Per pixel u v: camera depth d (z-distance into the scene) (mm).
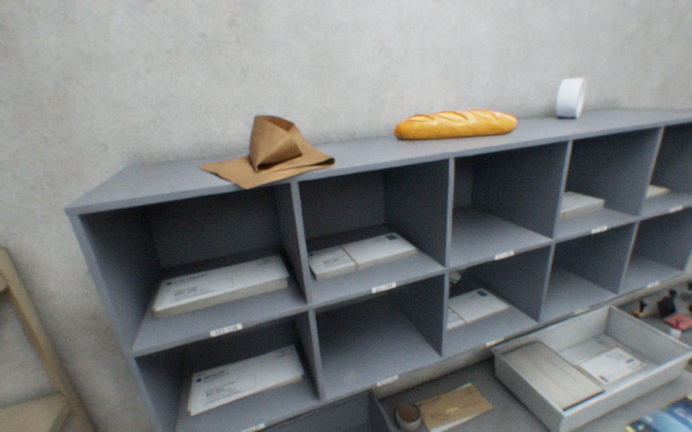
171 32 652
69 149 656
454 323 877
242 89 727
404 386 1218
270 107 758
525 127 839
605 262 967
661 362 1228
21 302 683
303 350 834
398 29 800
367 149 692
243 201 795
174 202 743
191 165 660
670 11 1079
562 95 913
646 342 1268
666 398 1116
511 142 650
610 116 928
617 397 1058
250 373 762
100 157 678
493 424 1073
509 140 674
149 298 651
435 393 1197
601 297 948
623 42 1053
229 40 689
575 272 1065
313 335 630
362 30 773
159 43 651
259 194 802
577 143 981
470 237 820
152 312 615
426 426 1083
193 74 687
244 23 689
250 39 702
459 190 1005
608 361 1262
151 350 529
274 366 777
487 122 731
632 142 845
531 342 1269
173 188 488
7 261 666
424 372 1231
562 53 986
